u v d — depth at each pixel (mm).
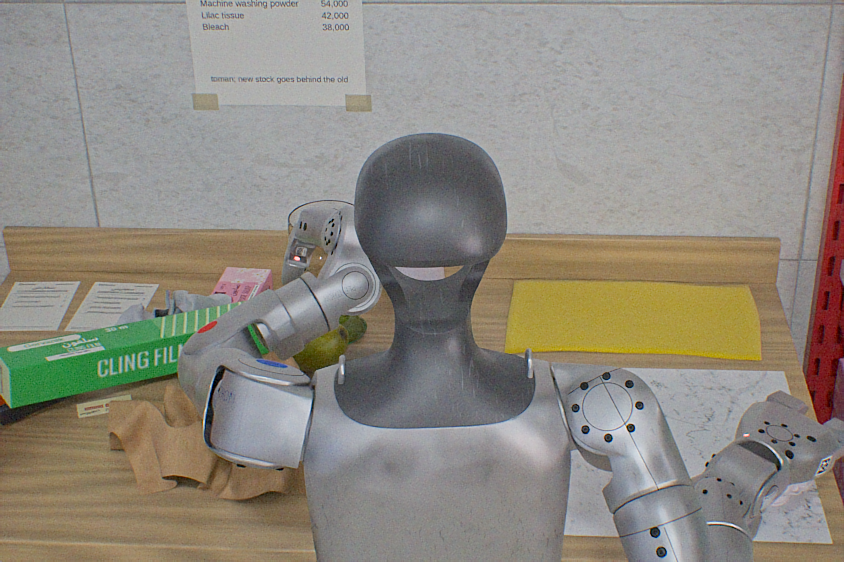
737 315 1657
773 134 1645
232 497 1371
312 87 1658
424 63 1634
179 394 1498
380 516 1039
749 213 1700
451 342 1013
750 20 1578
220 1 1613
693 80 1619
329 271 1276
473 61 1628
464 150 966
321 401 1040
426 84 1647
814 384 1785
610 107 1644
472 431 1014
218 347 1222
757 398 1506
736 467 1131
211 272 1782
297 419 1042
